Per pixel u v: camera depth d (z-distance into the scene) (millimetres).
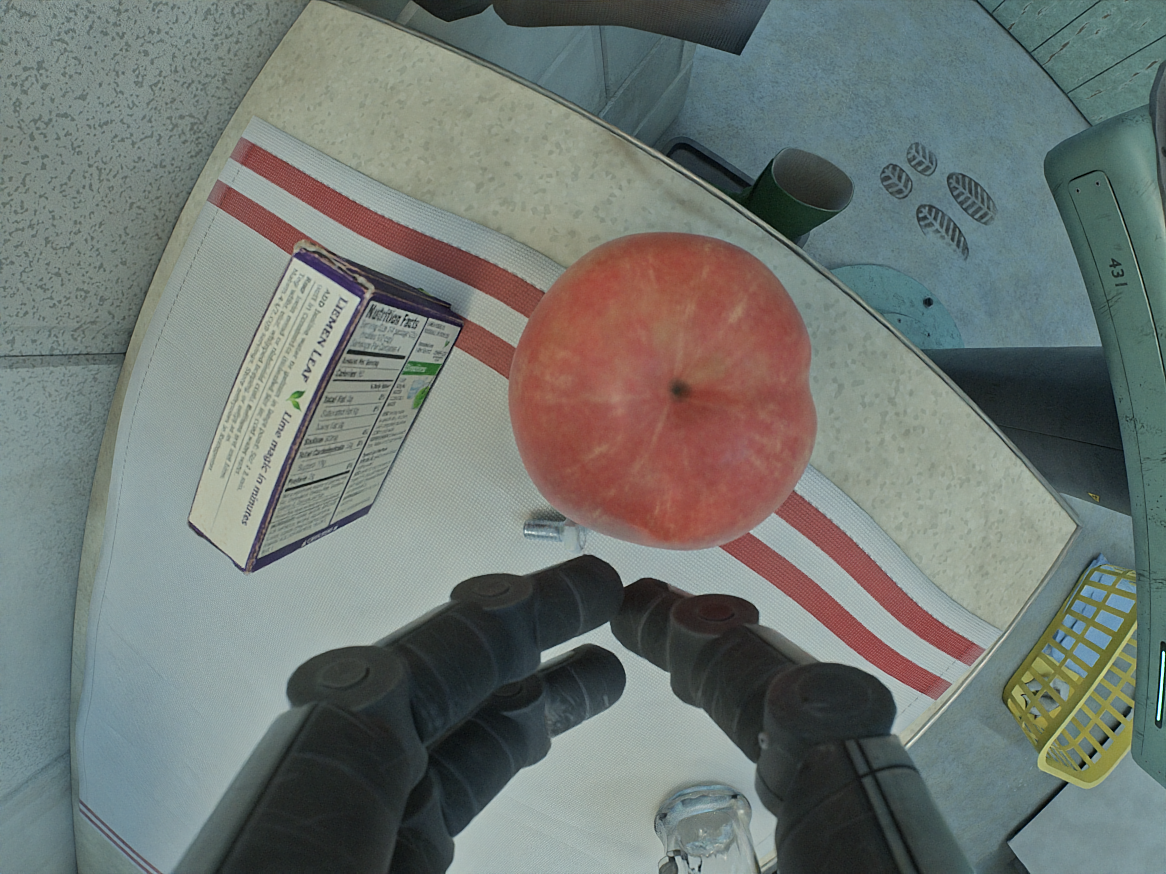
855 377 168
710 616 94
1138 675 255
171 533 200
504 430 179
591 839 208
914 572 176
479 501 184
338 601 196
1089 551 1010
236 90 162
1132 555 999
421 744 63
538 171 166
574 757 200
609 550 183
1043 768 836
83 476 196
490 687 75
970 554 174
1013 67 838
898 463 172
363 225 171
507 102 162
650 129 836
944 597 176
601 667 103
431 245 171
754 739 68
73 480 190
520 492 182
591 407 101
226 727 219
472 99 163
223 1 126
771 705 65
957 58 855
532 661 87
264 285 177
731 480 101
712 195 163
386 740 52
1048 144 863
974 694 1096
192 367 185
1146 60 574
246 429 108
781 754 61
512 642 82
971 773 1139
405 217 170
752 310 98
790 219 699
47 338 145
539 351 107
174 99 138
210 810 237
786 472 106
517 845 213
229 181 172
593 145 163
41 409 153
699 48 916
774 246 164
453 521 186
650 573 183
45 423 159
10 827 196
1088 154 177
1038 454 407
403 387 151
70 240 131
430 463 183
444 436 181
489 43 297
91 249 143
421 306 132
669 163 162
